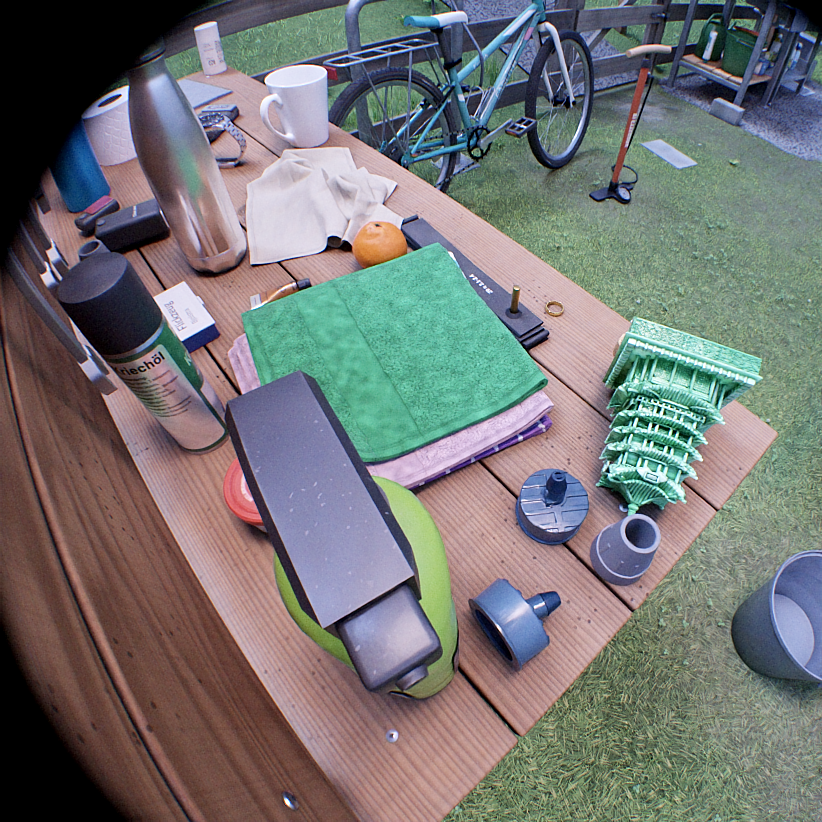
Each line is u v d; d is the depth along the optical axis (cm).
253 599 32.5
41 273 23.5
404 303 44.9
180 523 34.9
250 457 9.8
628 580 34.1
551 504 35.0
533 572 35.1
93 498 19.4
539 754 94.3
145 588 18.6
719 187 224.8
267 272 50.6
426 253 48.8
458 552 35.5
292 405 10.7
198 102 74.2
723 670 105.9
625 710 100.3
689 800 90.9
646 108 272.0
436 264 47.7
